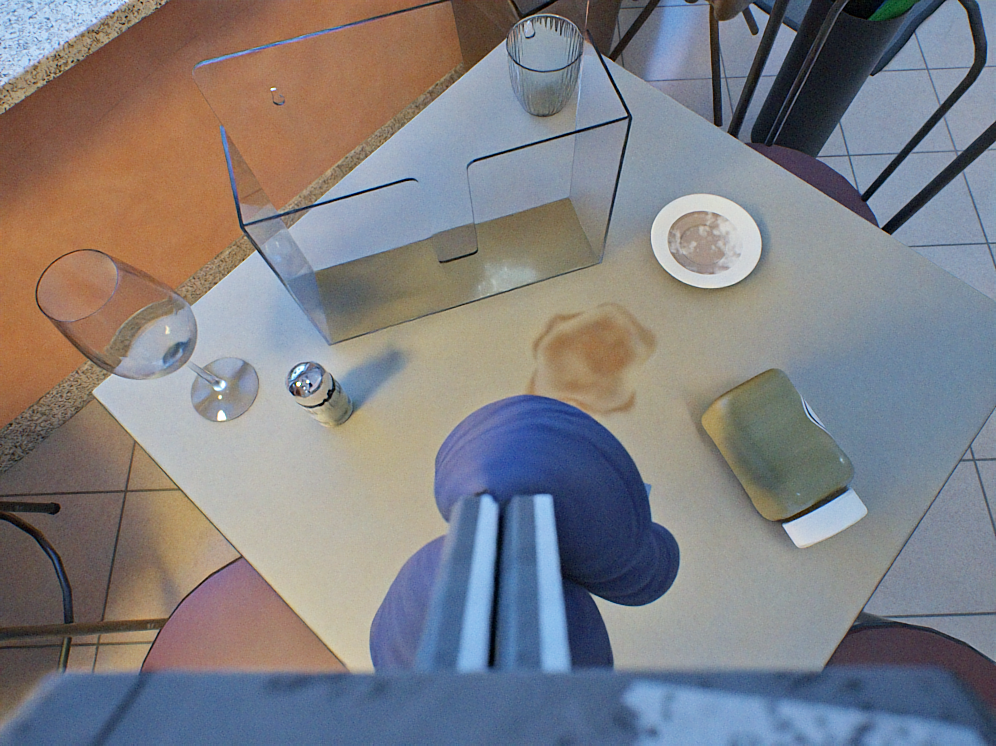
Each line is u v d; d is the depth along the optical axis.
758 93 1.885
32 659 1.249
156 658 0.822
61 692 0.062
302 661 0.814
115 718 0.059
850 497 0.531
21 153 0.993
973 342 0.651
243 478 0.618
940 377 0.638
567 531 0.166
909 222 1.717
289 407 0.643
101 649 1.253
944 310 0.664
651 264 0.691
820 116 1.598
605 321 0.668
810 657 0.551
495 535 0.114
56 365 1.313
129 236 1.242
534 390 0.643
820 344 0.654
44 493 1.366
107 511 1.349
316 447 0.627
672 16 2.001
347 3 1.269
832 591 0.569
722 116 1.858
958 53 1.922
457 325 0.671
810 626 0.560
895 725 0.056
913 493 0.598
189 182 1.265
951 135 1.815
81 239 1.168
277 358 0.662
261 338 0.670
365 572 0.584
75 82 0.985
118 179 1.146
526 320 0.671
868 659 0.801
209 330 0.675
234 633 0.828
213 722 0.058
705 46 1.954
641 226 0.709
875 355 0.648
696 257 0.686
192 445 0.631
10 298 1.139
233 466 0.622
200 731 0.057
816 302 0.671
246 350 0.666
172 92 1.115
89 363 1.364
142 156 1.152
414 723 0.058
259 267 0.701
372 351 0.662
